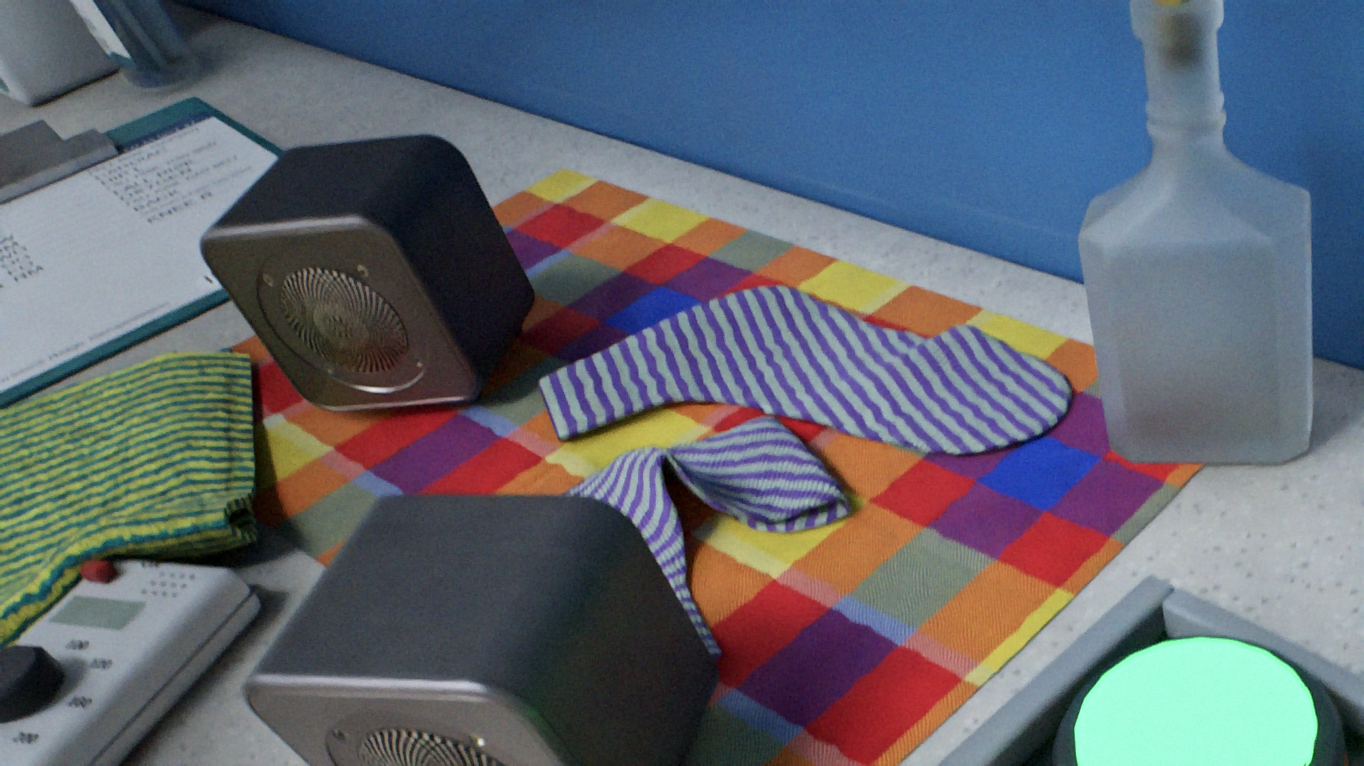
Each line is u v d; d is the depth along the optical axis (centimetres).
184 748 46.7
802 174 69.2
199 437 57.6
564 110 80.0
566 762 35.3
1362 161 47.5
